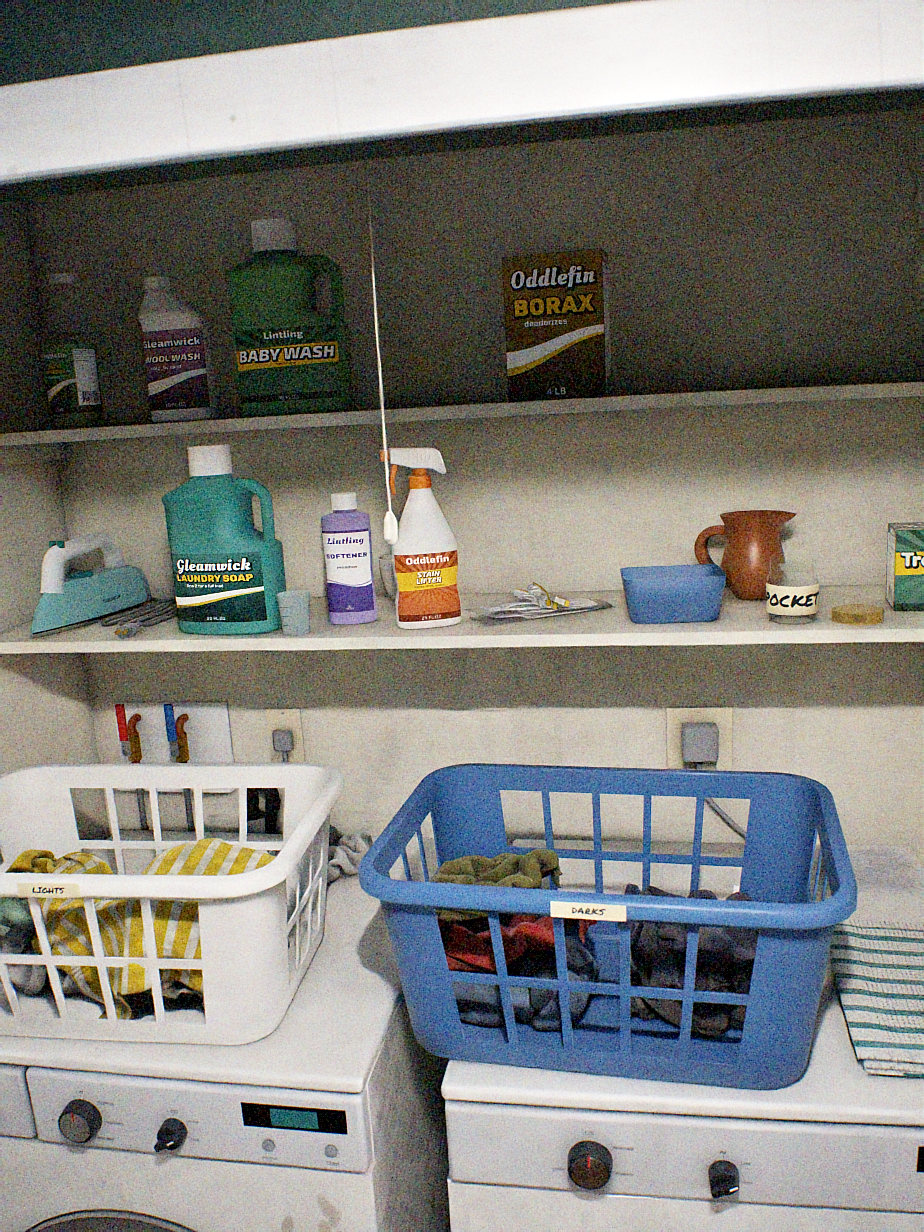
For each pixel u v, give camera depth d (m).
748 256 1.601
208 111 0.747
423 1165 1.484
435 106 0.719
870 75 0.666
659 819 1.830
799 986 1.064
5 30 0.775
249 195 1.717
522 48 0.700
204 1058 1.234
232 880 1.157
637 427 1.689
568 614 1.578
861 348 1.601
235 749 1.948
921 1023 1.186
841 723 1.736
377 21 0.728
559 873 1.274
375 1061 1.244
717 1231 1.143
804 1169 1.100
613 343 1.666
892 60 0.662
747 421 1.656
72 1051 1.259
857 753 1.742
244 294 1.495
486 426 1.732
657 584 1.454
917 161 1.529
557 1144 1.147
